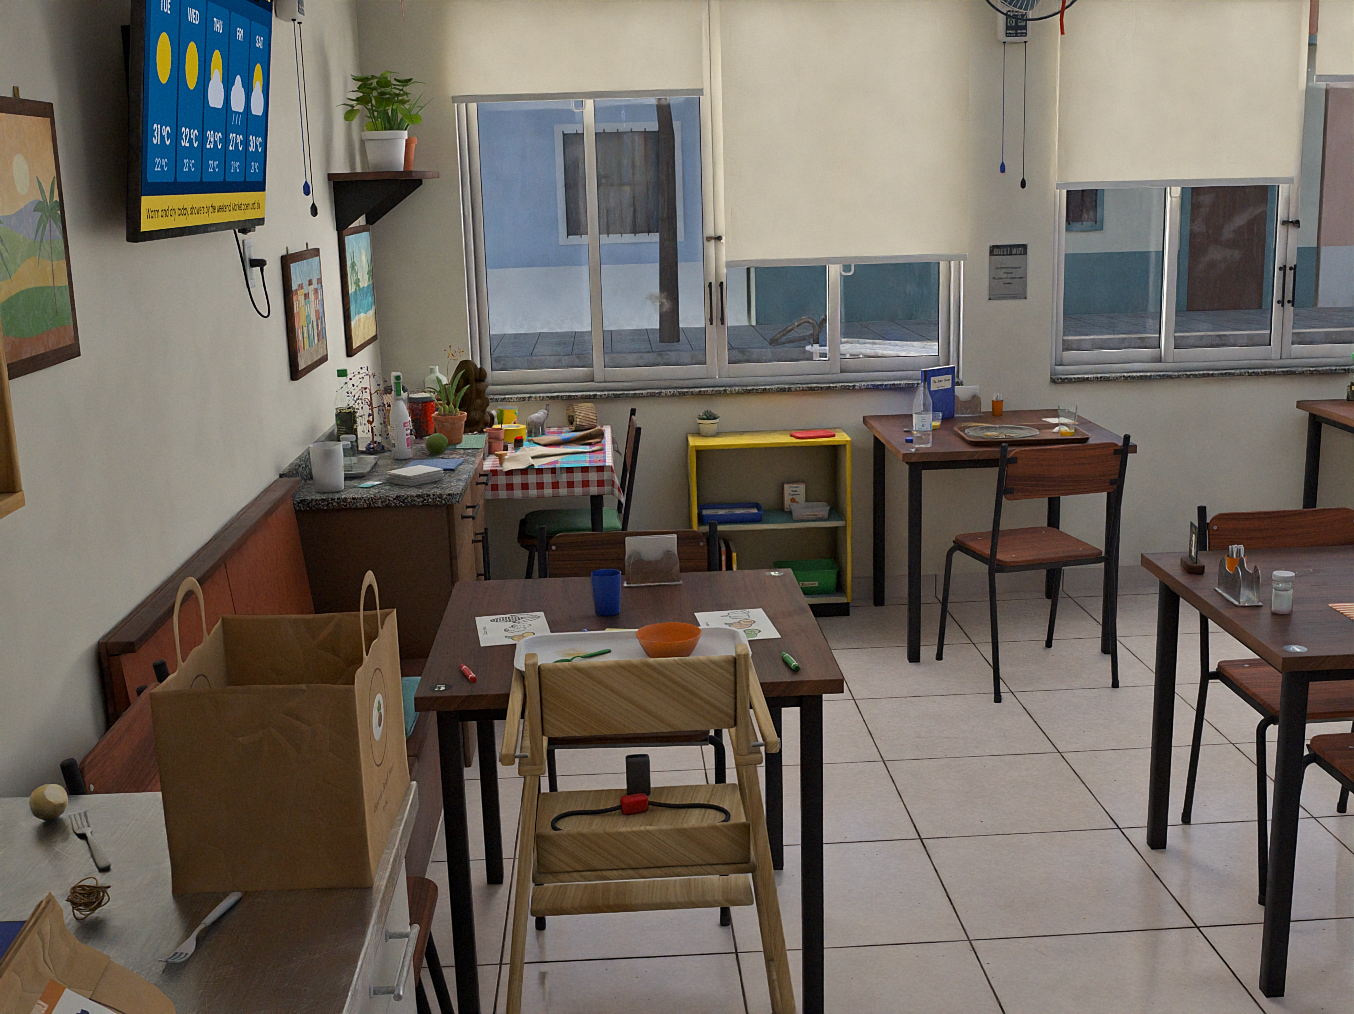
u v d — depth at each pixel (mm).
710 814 2600
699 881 2891
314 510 3864
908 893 3477
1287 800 2885
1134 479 5843
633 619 3150
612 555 3626
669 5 5322
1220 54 5447
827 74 5401
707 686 2312
